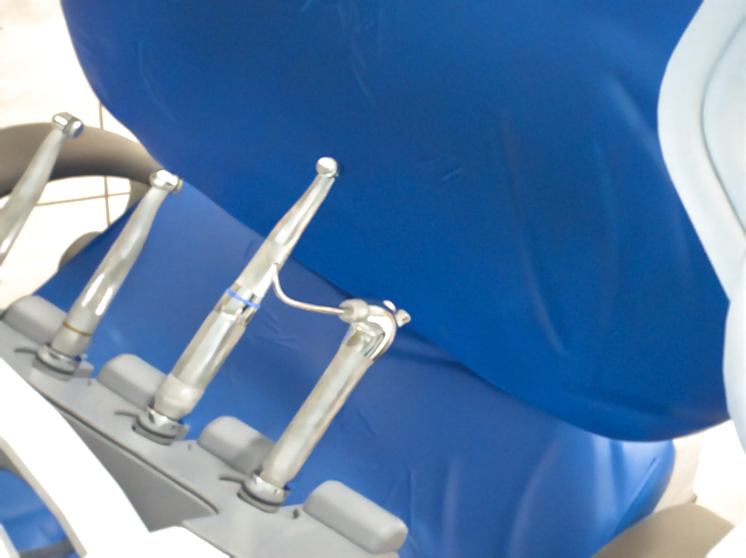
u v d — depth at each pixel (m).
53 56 2.176
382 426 1.363
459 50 1.124
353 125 1.206
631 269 1.103
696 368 1.104
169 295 1.437
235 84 1.253
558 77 1.086
